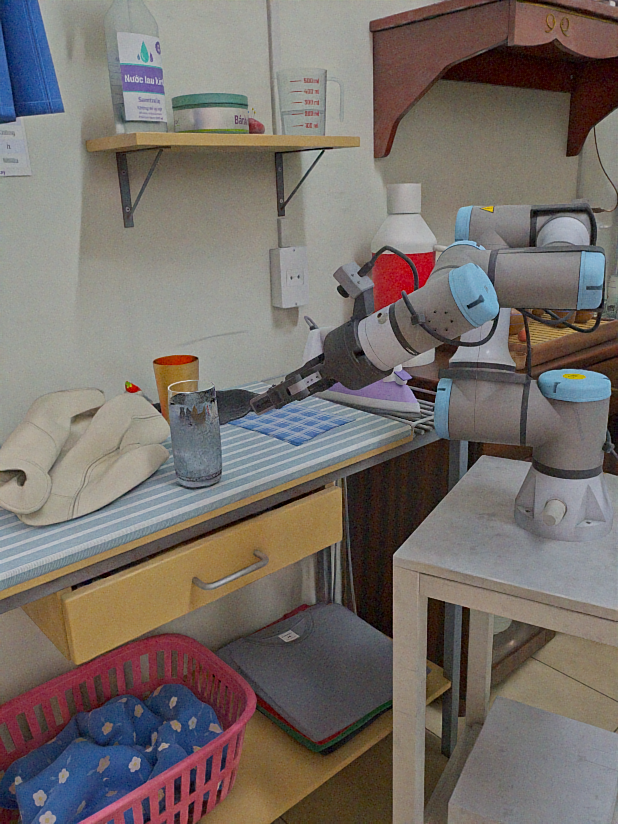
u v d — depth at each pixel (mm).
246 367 1483
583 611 788
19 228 1121
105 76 1160
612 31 1488
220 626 1591
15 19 788
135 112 1082
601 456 908
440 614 1583
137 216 1249
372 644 1492
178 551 914
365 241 1635
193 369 1170
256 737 1344
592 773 1091
